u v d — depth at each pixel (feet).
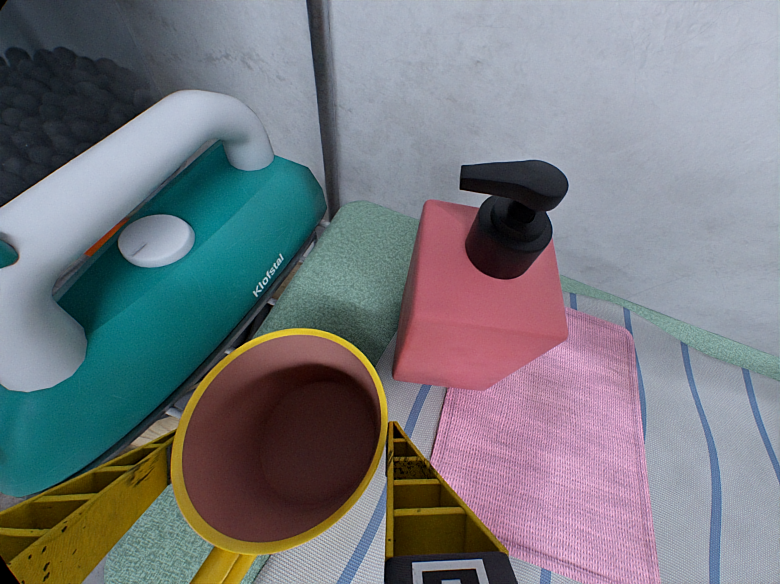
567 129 1.103
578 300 1.063
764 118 0.919
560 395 0.869
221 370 0.471
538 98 1.053
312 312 0.879
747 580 0.743
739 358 1.064
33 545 0.269
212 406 0.478
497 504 0.712
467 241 0.496
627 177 1.171
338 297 0.915
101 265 0.653
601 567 0.690
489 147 1.253
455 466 0.735
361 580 0.618
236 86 1.401
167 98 0.615
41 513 0.321
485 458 0.755
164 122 0.589
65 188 0.491
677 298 1.580
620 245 1.431
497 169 0.383
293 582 0.601
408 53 1.069
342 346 0.516
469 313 0.477
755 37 0.800
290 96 1.353
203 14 1.193
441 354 0.593
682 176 1.109
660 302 1.641
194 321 0.711
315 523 0.407
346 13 1.033
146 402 0.683
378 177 1.571
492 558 0.265
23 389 0.536
